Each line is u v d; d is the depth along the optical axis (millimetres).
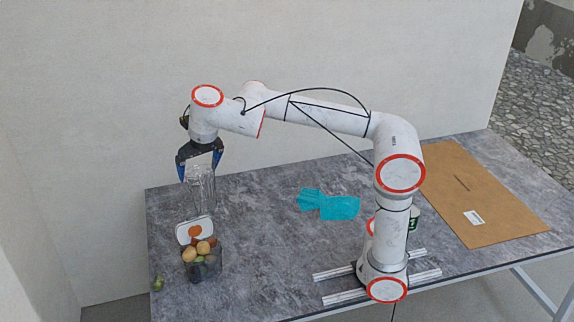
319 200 1894
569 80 4550
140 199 2119
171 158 2045
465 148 2227
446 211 1851
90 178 1981
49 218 2032
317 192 1956
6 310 773
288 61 1948
